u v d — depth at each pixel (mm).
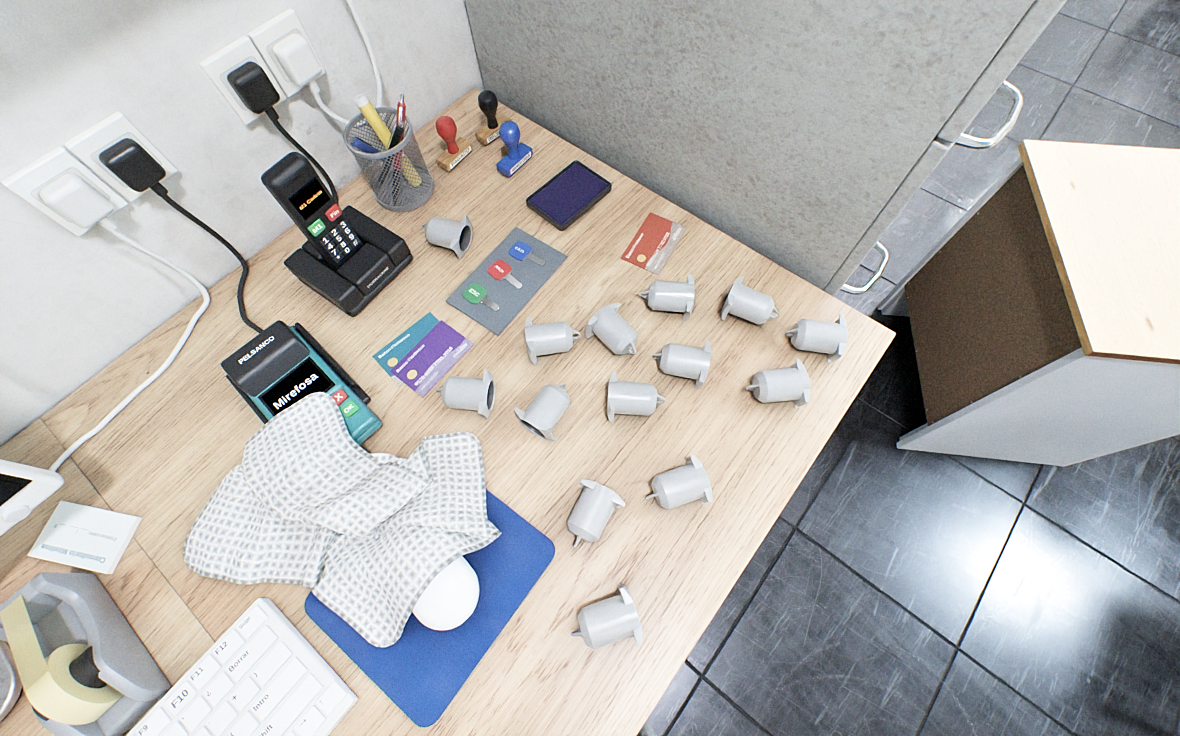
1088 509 1215
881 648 1104
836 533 1206
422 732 437
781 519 1224
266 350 536
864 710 1058
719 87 527
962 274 1107
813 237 590
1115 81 1830
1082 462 1262
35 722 447
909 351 1400
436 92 748
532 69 696
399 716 442
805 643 1112
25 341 525
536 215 673
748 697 1072
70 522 513
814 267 623
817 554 1187
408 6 638
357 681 454
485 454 538
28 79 420
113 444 553
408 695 445
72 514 516
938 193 1632
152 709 434
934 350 1180
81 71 442
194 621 477
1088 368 822
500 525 504
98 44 440
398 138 596
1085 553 1174
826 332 550
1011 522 1207
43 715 403
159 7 457
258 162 605
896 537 1199
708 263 634
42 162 450
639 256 640
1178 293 797
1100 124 1743
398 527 483
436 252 651
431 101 750
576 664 455
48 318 529
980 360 1025
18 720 448
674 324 599
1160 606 1125
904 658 1095
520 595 477
